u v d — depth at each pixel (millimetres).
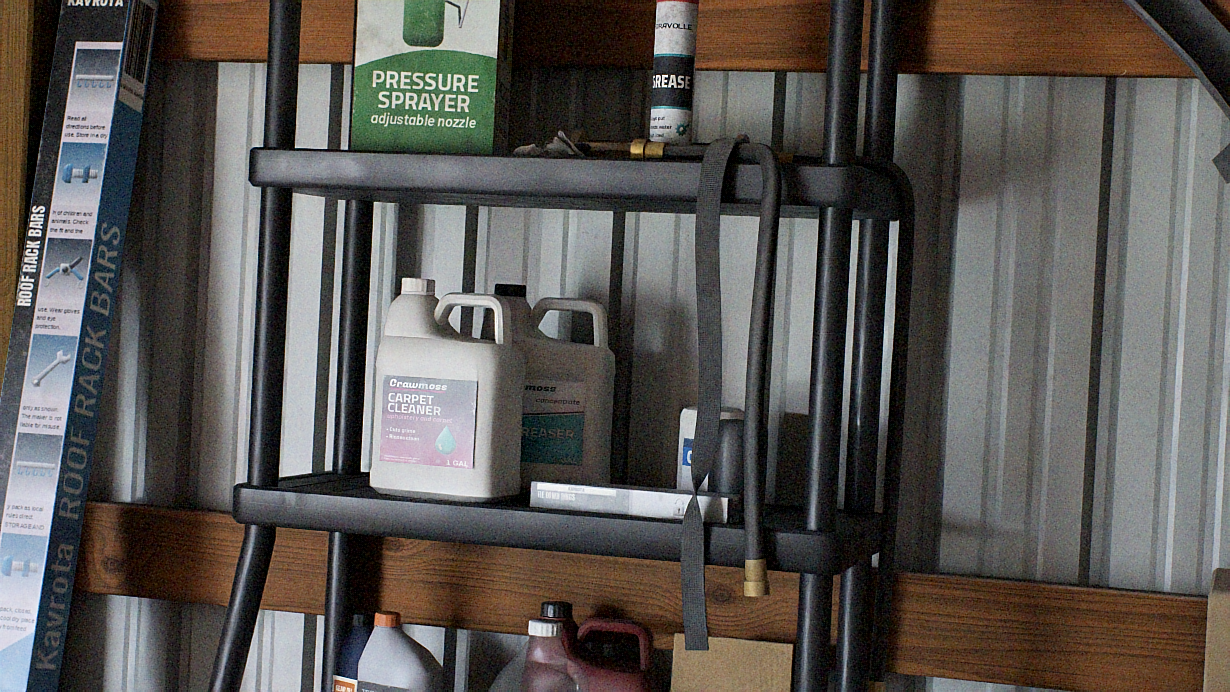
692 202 2651
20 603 3006
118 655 3304
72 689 3328
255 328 2830
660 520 2646
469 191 2721
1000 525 2904
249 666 3238
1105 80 2863
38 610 2998
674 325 3043
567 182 2679
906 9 2903
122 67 3136
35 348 3078
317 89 3204
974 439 2915
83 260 3085
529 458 2912
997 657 2868
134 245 3295
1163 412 2843
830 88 2598
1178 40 2778
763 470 2749
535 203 2895
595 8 3034
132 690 3300
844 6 2589
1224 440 2819
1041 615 2851
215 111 3272
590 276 3077
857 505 2858
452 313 3140
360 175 2762
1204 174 2825
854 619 2860
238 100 3242
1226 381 2818
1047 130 2886
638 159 2654
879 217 2792
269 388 2820
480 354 2745
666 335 3044
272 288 2817
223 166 3250
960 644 2883
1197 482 2828
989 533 2912
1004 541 2903
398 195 2869
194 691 3265
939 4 2890
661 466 3046
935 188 2939
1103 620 2827
